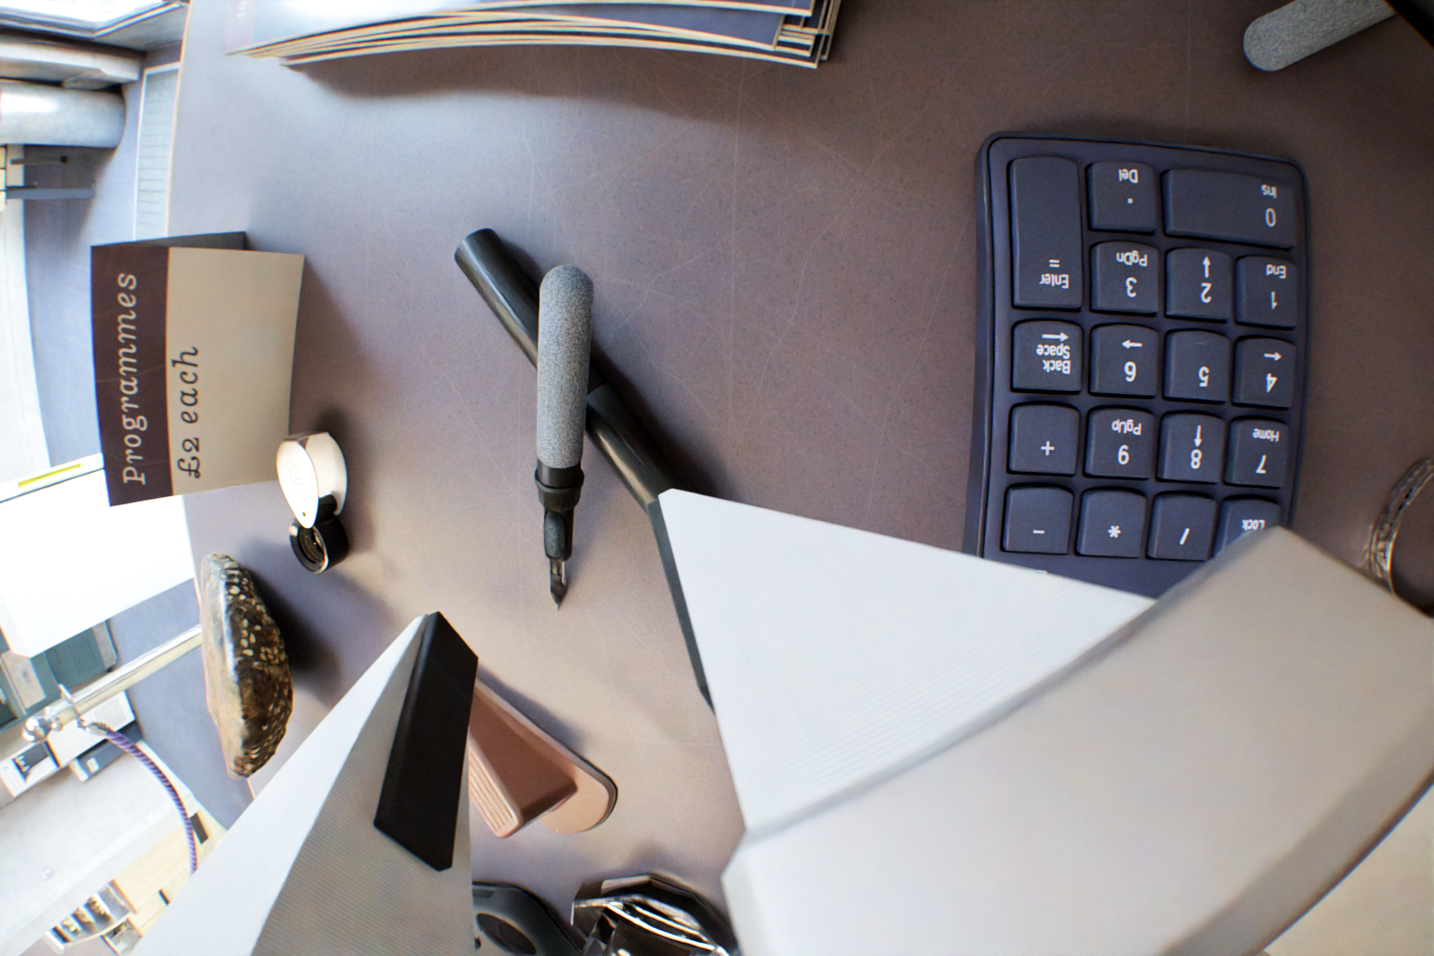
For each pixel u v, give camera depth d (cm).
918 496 14.6
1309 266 8.3
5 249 183.4
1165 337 10.3
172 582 138.7
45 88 105.3
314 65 15.5
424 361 18.2
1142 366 10.1
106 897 608.6
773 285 14.0
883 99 11.6
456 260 15.1
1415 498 9.5
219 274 16.1
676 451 16.4
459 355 17.6
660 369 15.7
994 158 10.3
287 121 16.7
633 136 13.7
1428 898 22.4
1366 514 10.3
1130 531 10.9
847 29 11.1
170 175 19.7
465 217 15.9
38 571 101.3
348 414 20.1
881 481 14.8
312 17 12.0
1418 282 8.0
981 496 12.1
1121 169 9.3
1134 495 10.7
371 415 19.7
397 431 19.6
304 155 16.9
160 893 719.1
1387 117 7.0
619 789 22.2
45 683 237.0
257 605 23.9
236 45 13.1
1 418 213.0
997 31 10.1
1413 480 9.2
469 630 21.7
